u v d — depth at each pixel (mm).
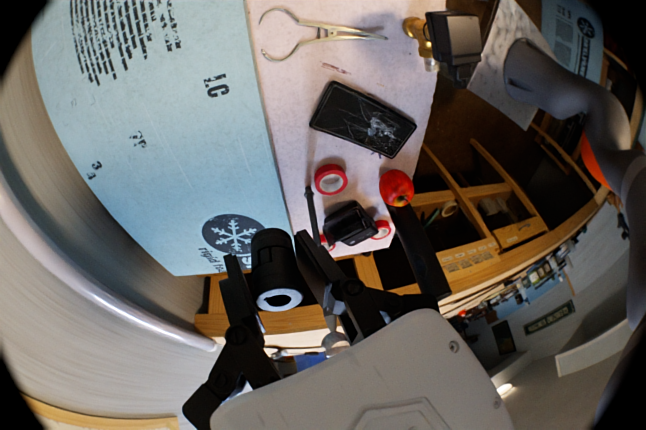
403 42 211
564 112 254
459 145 1435
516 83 372
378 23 191
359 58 229
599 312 627
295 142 319
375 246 600
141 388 279
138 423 195
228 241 433
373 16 183
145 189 291
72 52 77
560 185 1391
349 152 348
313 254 110
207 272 525
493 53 341
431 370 55
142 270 446
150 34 127
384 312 95
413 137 337
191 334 511
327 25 188
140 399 254
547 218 1665
